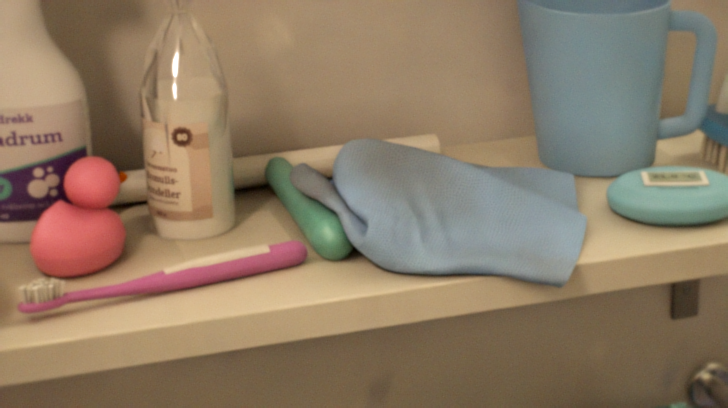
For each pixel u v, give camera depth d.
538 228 1.124
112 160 1.251
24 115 1.120
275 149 1.288
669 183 1.157
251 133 1.278
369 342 1.367
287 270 1.097
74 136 1.136
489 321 1.395
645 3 1.278
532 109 1.286
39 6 1.118
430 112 1.317
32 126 1.123
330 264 1.104
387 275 1.084
